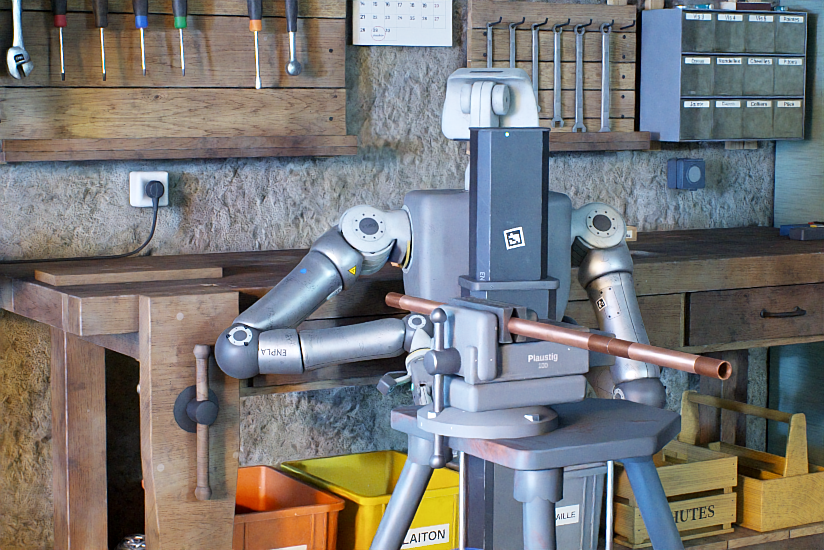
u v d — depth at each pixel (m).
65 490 3.732
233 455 3.286
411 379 3.078
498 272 3.119
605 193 4.567
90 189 3.833
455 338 1.768
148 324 3.176
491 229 3.107
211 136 3.915
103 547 3.777
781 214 4.818
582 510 3.875
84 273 3.369
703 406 4.700
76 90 3.745
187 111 3.880
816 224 4.551
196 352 3.187
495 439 1.724
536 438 1.730
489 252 3.111
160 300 3.180
